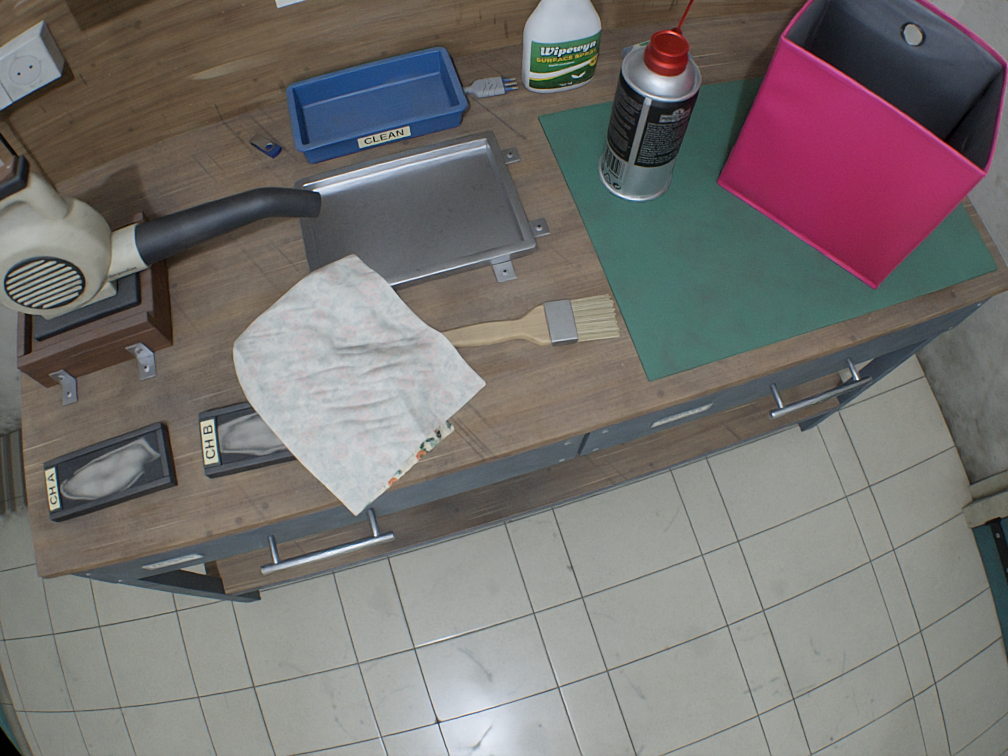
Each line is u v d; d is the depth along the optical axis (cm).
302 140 88.1
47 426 76.2
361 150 91.8
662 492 160.7
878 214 75.5
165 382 79.1
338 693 141.3
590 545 155.8
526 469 90.0
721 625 149.4
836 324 84.7
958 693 141.2
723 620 149.8
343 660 144.1
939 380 168.1
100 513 72.6
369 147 91.7
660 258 86.8
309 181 87.7
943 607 150.3
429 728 139.3
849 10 80.9
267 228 87.3
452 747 137.9
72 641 140.0
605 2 97.0
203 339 81.3
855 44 85.1
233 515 73.6
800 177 79.9
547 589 151.8
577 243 87.6
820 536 157.4
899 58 81.8
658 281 85.5
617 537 156.6
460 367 80.6
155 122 89.0
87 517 72.3
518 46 100.6
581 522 157.7
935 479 163.0
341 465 74.8
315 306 80.7
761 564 154.8
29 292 65.7
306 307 80.6
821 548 156.3
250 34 81.9
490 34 97.0
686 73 71.7
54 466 72.2
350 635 146.5
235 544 80.6
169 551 74.5
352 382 77.4
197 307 82.9
